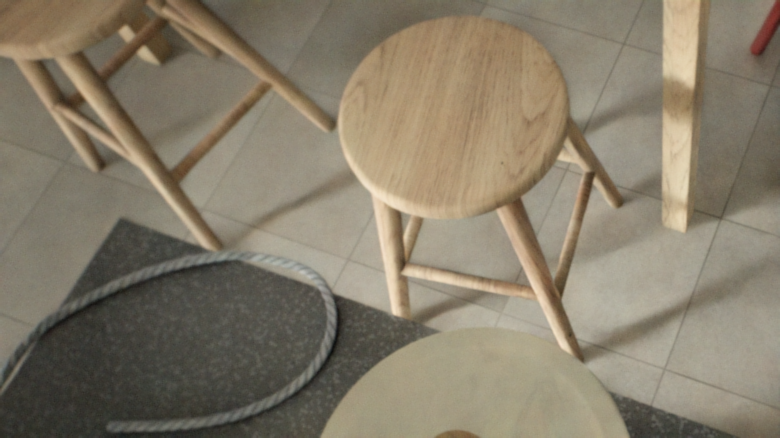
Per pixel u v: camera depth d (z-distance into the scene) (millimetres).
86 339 432
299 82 1602
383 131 1022
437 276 1234
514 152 1005
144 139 1273
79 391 422
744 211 1470
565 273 1260
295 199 1510
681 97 1104
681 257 1442
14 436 414
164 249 449
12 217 1516
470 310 1420
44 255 1485
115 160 1552
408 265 1241
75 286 443
